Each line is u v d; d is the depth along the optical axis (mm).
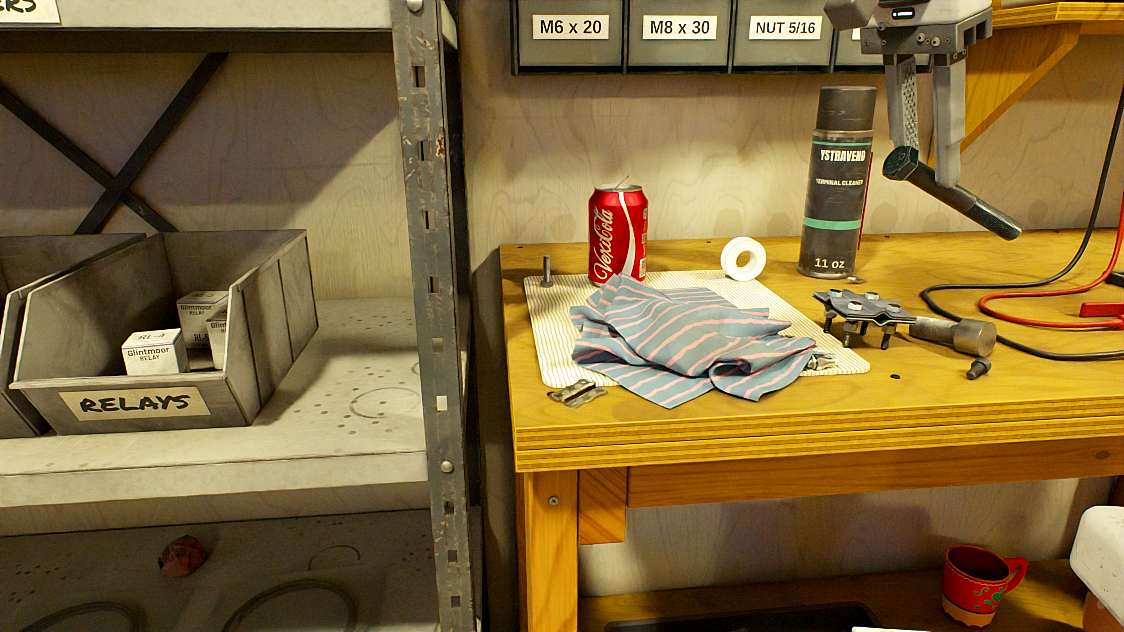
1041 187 1059
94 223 915
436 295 535
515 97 932
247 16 460
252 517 1101
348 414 641
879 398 510
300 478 578
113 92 877
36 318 579
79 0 446
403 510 1127
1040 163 1046
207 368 735
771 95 968
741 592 1224
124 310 716
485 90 925
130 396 576
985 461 561
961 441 513
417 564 983
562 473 520
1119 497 1253
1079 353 574
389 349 796
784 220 1032
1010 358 581
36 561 993
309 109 909
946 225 1063
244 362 610
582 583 1215
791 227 1037
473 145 947
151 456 571
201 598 920
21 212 913
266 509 1099
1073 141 1040
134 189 918
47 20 447
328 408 653
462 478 592
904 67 532
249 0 457
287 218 952
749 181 1006
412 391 688
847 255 803
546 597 557
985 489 1243
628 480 532
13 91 865
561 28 809
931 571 1274
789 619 1117
